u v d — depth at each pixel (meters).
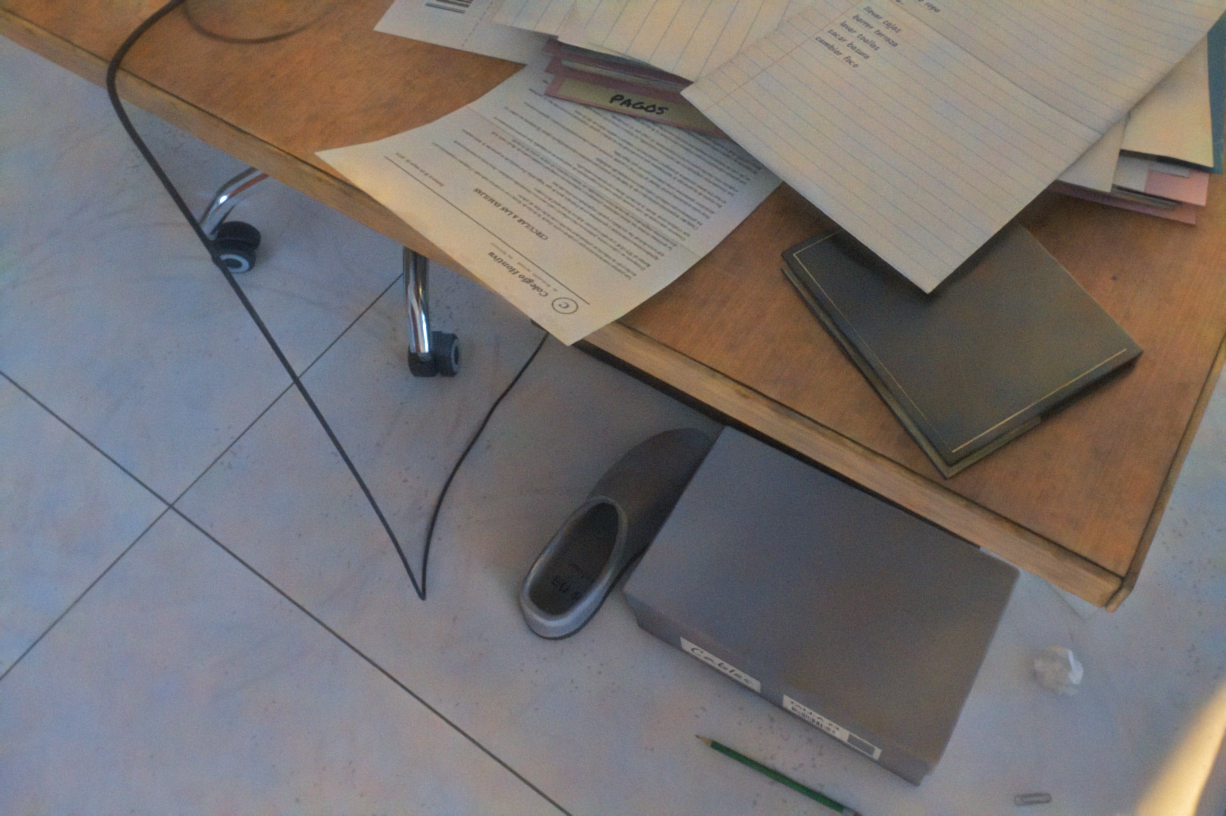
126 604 1.138
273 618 1.124
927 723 0.933
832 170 0.440
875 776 1.016
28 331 1.342
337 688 1.081
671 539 1.036
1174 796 0.997
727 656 0.990
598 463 1.211
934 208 0.427
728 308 0.431
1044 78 0.463
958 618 0.983
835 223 0.453
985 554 1.016
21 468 1.234
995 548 0.390
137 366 1.306
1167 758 1.015
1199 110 0.457
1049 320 0.407
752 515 1.047
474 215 0.435
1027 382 0.393
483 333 1.315
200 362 1.306
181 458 1.233
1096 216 0.450
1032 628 1.089
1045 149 0.440
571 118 0.491
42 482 1.223
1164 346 0.414
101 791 1.033
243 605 1.133
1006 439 0.389
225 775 1.038
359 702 1.072
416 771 1.034
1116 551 0.369
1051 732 1.033
